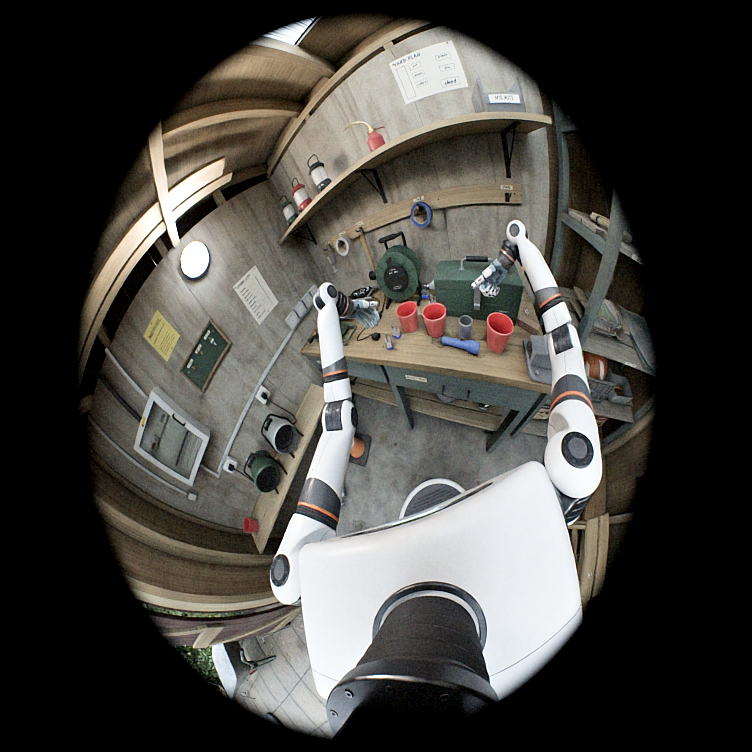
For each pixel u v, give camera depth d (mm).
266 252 804
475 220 476
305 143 430
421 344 649
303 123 340
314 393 1209
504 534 59
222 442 698
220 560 390
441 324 566
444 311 569
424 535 90
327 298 400
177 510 346
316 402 1141
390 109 241
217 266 552
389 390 1397
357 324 973
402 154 397
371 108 252
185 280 402
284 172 590
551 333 201
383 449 1370
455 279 514
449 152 310
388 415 1531
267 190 650
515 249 248
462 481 924
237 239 610
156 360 316
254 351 869
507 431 620
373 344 795
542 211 220
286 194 729
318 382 1388
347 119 312
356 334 921
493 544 60
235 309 714
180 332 434
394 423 1456
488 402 536
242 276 707
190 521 409
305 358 1241
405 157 410
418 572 74
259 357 905
